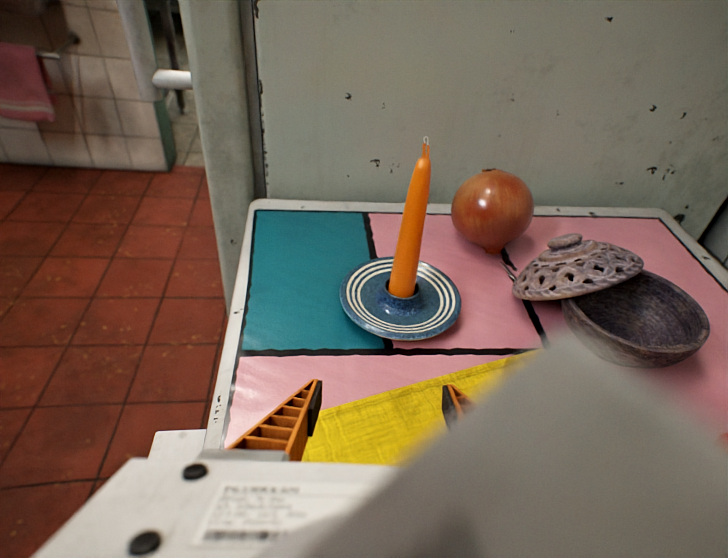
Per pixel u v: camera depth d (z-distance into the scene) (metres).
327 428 0.327
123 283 1.638
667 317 0.414
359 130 0.529
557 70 0.508
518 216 0.454
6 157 2.110
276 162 0.545
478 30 0.477
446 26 0.472
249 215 0.518
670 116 0.552
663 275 0.490
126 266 1.702
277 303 0.414
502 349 0.397
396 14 0.462
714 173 0.605
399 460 0.315
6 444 1.202
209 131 0.517
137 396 1.320
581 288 0.376
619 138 0.563
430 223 0.527
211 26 0.456
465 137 0.545
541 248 0.509
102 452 1.198
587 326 0.370
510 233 0.462
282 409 0.197
